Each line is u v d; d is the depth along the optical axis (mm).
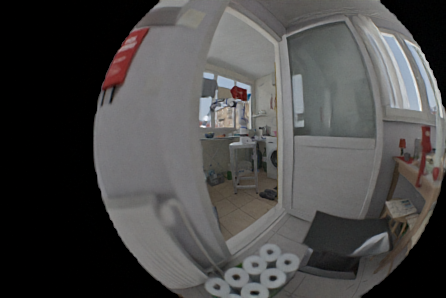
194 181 381
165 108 273
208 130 2034
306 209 941
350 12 383
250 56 1827
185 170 351
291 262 335
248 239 712
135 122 172
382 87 535
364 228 321
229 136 2219
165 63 222
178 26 180
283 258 363
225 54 1633
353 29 412
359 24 423
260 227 876
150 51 135
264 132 2489
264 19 674
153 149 243
